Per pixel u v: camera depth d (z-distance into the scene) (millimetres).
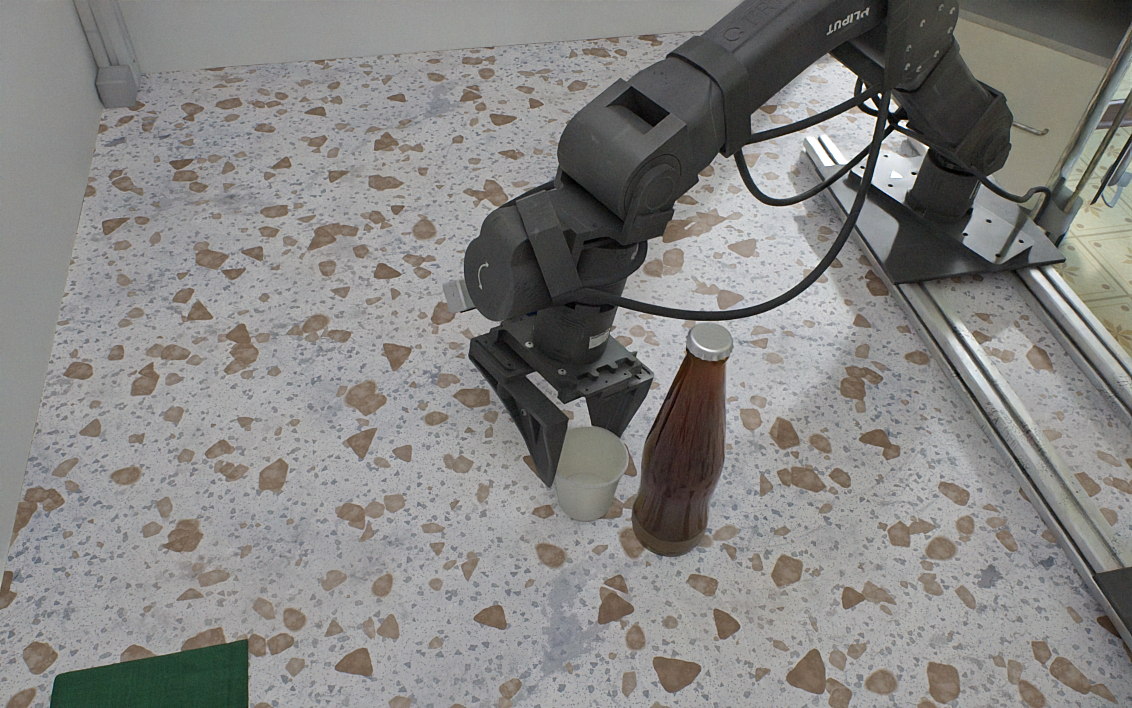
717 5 1290
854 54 675
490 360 685
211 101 1142
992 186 898
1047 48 1892
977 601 708
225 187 1025
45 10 961
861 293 945
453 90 1181
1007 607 705
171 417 800
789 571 720
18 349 775
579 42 1279
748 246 989
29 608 674
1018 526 756
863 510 761
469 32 1238
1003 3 1981
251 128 1105
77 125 1015
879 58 669
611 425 736
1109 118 2755
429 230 987
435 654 662
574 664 661
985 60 1985
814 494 771
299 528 729
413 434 798
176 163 1052
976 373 832
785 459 795
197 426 795
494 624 680
